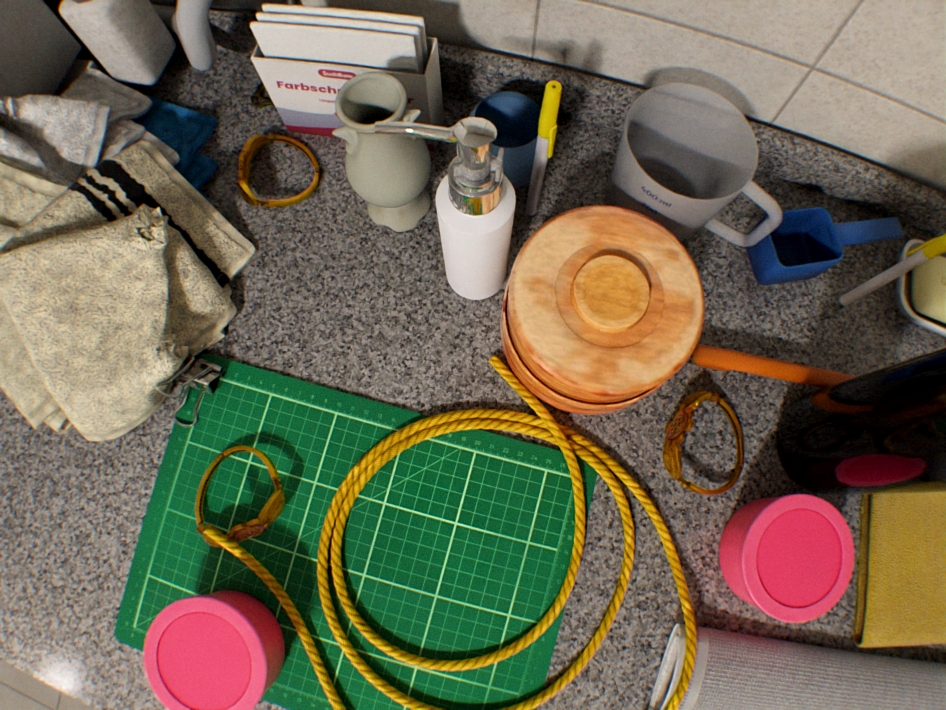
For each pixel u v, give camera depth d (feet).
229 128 1.475
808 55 1.120
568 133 1.469
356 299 1.360
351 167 1.167
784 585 1.069
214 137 1.469
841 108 1.231
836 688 1.091
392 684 1.152
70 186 1.141
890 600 1.140
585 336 1.081
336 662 1.162
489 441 1.276
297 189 1.429
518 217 1.411
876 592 1.146
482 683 1.154
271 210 1.416
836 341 1.341
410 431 1.260
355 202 1.420
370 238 1.397
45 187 1.160
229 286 1.345
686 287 1.099
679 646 1.113
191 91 1.507
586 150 1.457
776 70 1.197
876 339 1.343
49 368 1.151
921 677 1.115
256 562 1.164
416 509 1.241
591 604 1.201
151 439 1.280
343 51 1.155
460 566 1.213
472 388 1.312
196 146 1.436
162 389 1.240
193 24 1.164
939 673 1.101
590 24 1.247
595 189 1.431
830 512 1.100
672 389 1.312
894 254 1.399
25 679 3.720
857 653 1.137
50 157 1.242
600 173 1.442
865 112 1.211
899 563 1.159
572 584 1.185
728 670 1.106
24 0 1.248
